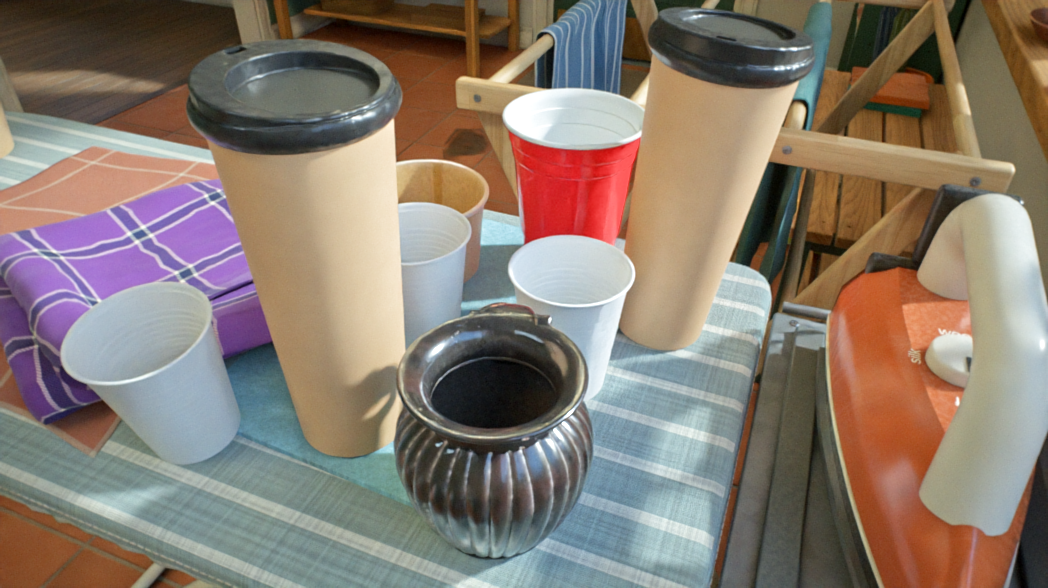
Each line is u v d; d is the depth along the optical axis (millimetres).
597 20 1013
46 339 402
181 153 704
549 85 938
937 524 310
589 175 459
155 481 386
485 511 299
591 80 1059
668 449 410
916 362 373
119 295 375
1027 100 732
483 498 297
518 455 300
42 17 4063
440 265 412
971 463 295
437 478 301
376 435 390
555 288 443
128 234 512
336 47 323
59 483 384
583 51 972
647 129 400
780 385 474
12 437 409
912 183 611
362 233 312
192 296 378
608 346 412
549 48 863
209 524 365
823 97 2035
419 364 319
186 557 356
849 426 387
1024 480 293
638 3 1192
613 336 413
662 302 449
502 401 382
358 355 350
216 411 383
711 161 381
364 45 3753
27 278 432
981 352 300
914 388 361
